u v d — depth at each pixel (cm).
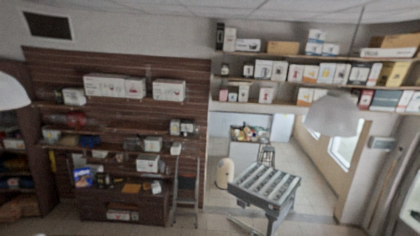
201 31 298.0
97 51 314.8
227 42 276.3
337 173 471.7
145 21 297.6
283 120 665.4
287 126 671.3
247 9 189.1
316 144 577.1
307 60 303.6
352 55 292.0
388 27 286.1
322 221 402.9
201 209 402.4
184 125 332.5
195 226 372.2
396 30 287.1
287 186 367.1
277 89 318.1
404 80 306.8
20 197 392.4
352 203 379.6
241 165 505.9
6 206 376.8
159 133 352.0
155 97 307.5
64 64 321.9
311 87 302.5
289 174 398.5
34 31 311.7
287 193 347.8
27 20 307.4
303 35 293.1
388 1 142.4
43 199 374.3
